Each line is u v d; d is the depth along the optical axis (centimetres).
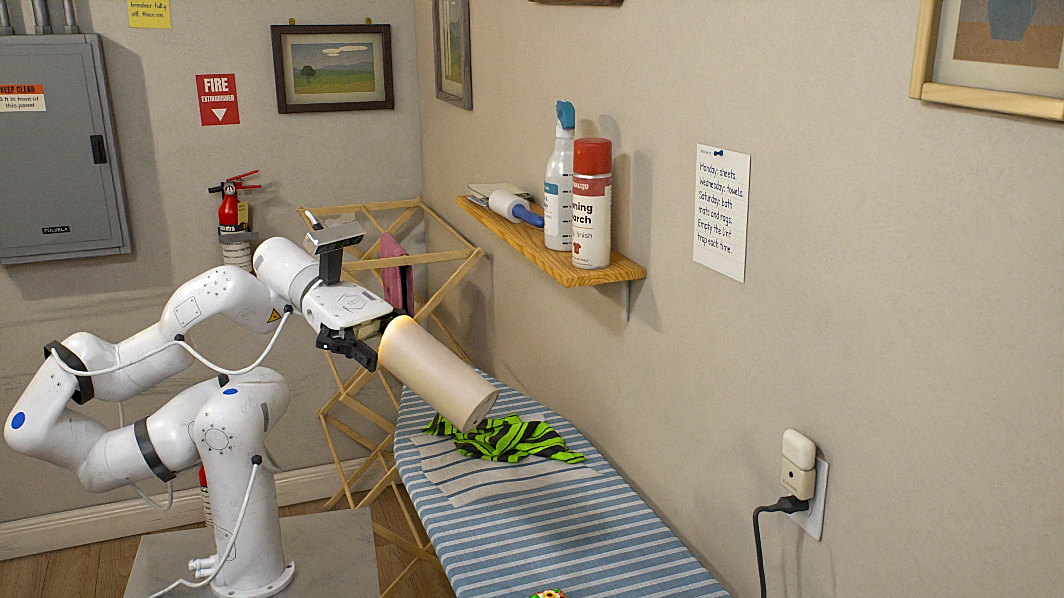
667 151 145.0
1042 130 80.9
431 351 123.5
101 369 137.9
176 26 264.8
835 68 105.4
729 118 127.2
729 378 135.7
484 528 152.4
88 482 136.5
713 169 132.4
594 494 162.2
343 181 295.6
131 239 275.3
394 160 299.4
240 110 277.9
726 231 131.1
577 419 196.6
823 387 114.7
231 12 268.8
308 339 307.7
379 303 133.9
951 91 87.4
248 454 129.6
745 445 133.8
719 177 131.1
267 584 137.9
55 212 258.4
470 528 152.4
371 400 322.7
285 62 277.6
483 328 257.0
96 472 134.1
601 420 184.1
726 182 129.5
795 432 117.4
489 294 247.4
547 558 144.3
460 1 231.9
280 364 306.9
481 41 227.0
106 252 267.0
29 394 135.0
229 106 276.3
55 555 294.9
